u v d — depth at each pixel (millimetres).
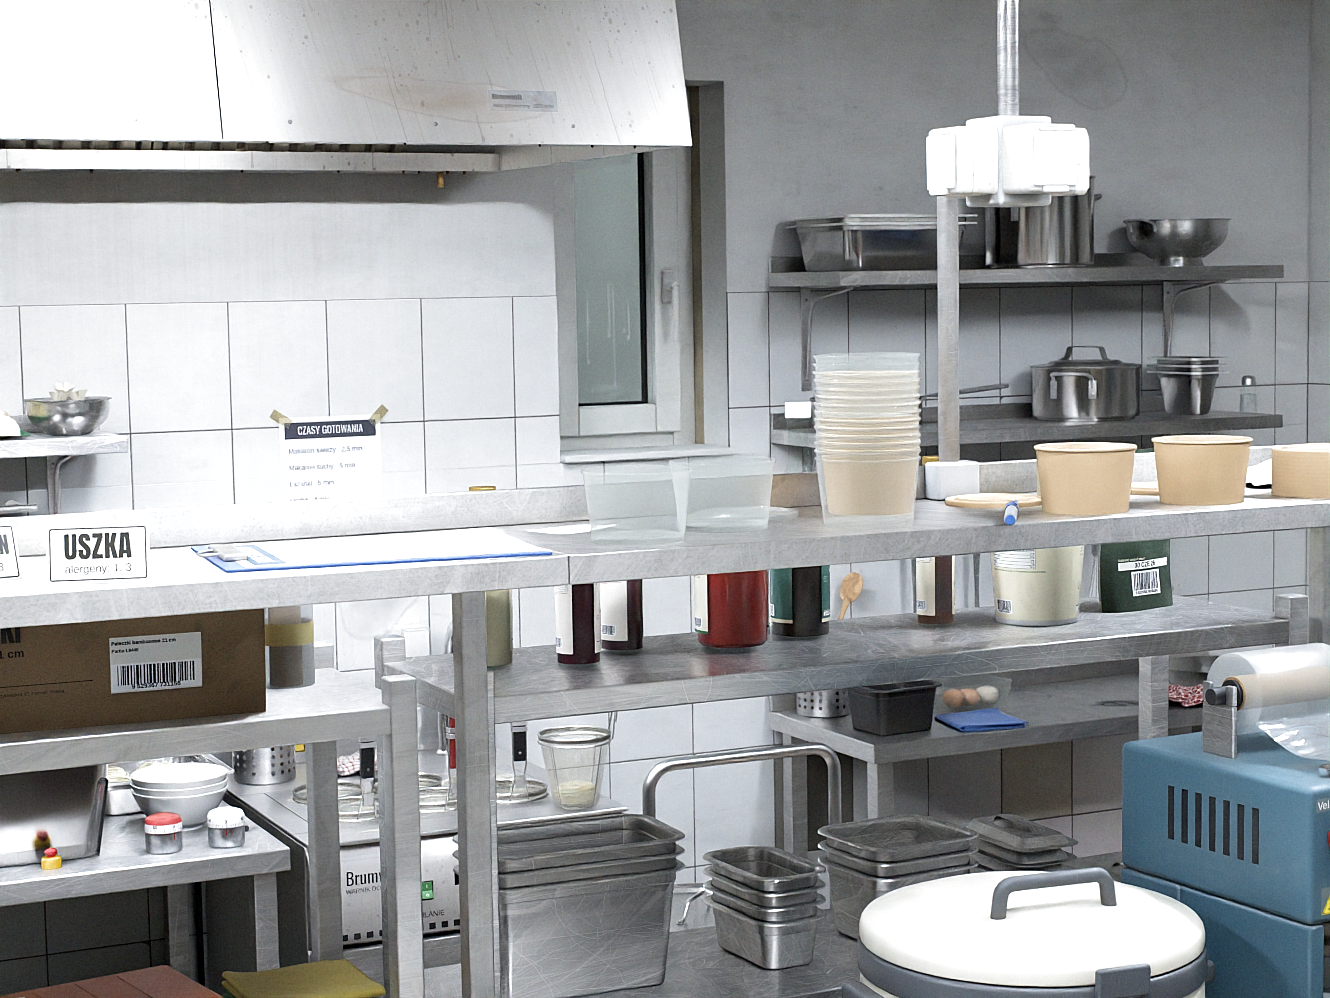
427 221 4751
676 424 5185
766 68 5056
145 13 3573
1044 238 5086
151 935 4616
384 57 3729
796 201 5114
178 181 4526
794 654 2897
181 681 2525
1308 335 5753
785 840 5170
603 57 3895
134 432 4524
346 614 4738
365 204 4692
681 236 5178
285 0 3672
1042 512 2639
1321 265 5701
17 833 3856
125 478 4522
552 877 2793
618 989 2860
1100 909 2400
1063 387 5191
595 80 3882
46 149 4321
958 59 5264
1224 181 5611
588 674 2774
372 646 4767
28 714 2467
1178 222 5253
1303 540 5798
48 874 3815
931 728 4930
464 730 2554
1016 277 5003
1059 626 3093
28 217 4409
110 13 3550
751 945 2957
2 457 4184
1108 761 5593
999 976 2280
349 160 4558
